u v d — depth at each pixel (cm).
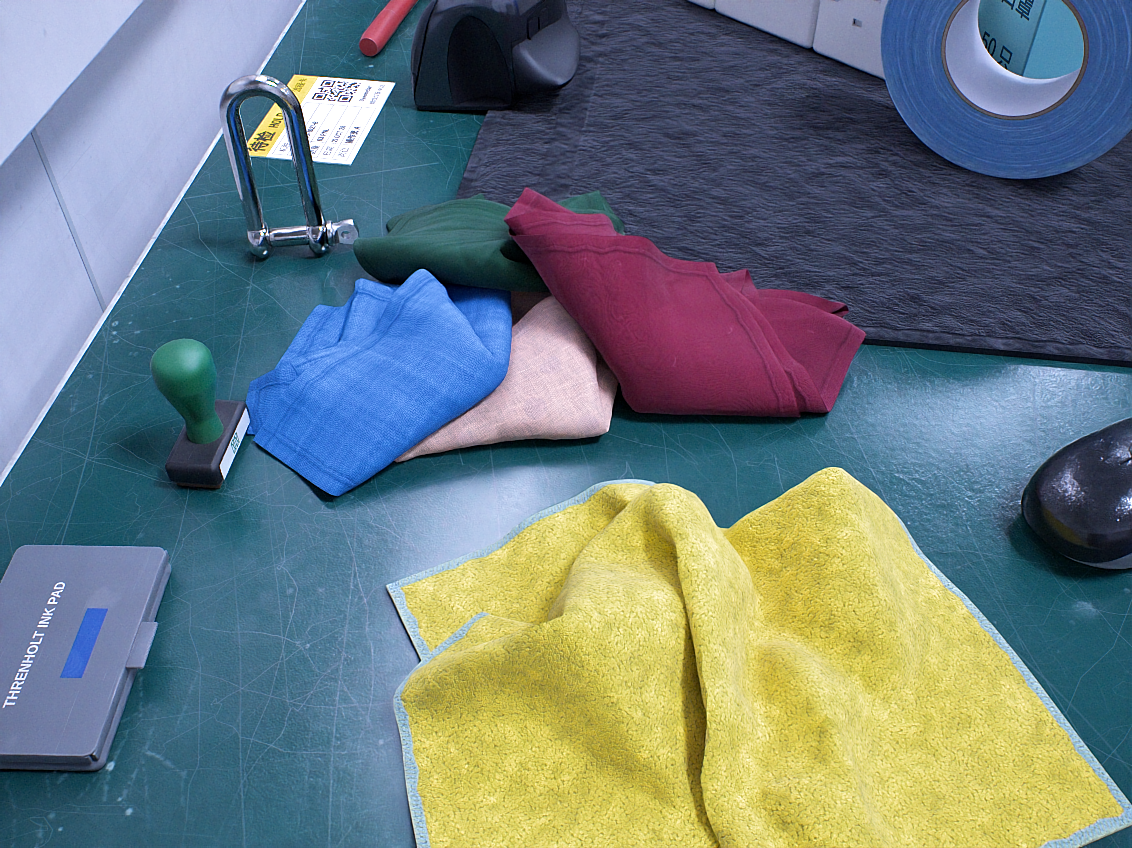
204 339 54.0
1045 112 59.2
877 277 56.8
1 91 42.6
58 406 50.7
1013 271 57.1
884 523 43.3
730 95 70.0
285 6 83.1
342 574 43.9
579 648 36.1
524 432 47.9
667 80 71.4
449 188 63.4
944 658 40.8
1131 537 42.0
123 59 59.5
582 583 38.3
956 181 63.0
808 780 36.2
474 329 50.4
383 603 42.9
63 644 40.0
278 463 48.2
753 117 68.1
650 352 48.0
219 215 61.5
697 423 49.9
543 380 48.5
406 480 47.4
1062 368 52.4
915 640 40.1
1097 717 39.4
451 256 52.0
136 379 52.0
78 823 36.7
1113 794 37.1
